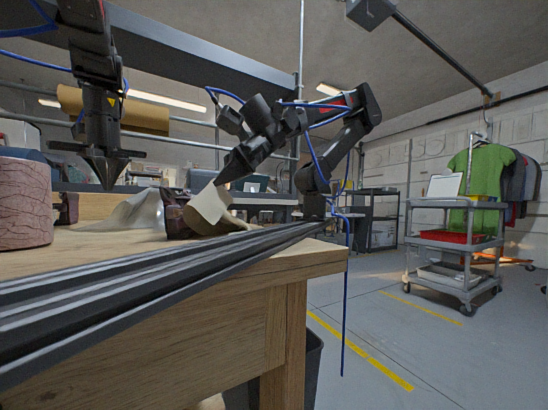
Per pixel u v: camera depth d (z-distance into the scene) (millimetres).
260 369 255
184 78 1169
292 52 2761
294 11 2175
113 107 394
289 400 295
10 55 311
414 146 4301
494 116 3245
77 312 71
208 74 1130
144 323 189
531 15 2160
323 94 3786
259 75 1154
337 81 3385
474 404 855
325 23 2313
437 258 3370
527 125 2947
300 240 321
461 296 1557
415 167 4286
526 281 2353
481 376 1000
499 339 1288
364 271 2615
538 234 2877
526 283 2288
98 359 174
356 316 1532
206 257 135
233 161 377
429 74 3160
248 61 1120
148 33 886
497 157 2156
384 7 1679
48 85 3617
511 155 2079
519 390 925
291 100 1304
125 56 999
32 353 62
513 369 1047
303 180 483
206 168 6315
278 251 238
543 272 2710
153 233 377
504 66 2945
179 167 5946
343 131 537
